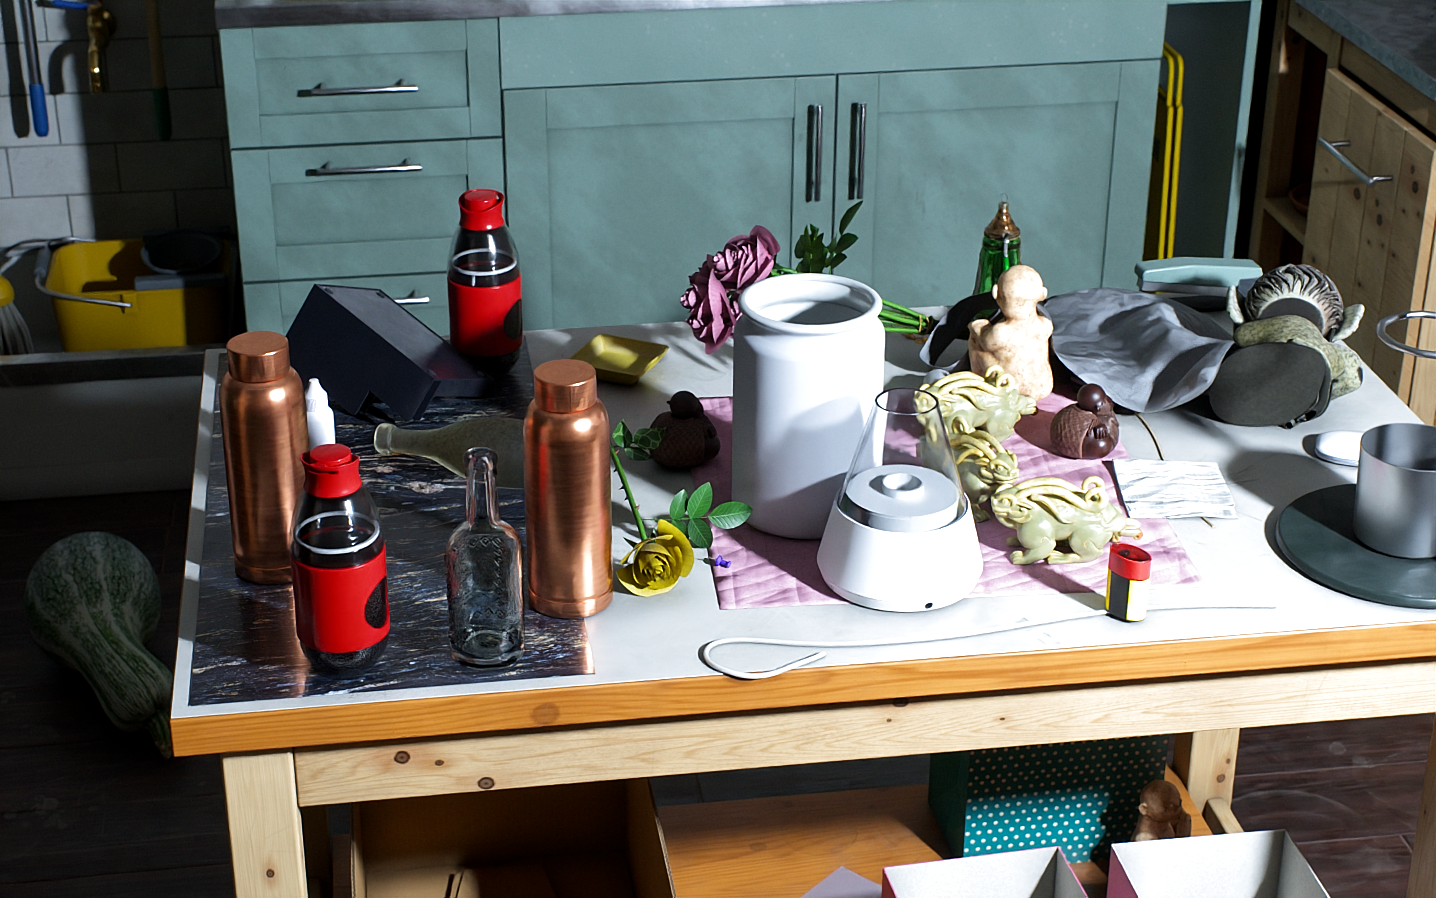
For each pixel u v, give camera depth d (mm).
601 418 1991
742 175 3989
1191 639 2026
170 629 3754
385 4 3760
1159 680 2096
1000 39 3942
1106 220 4124
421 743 2013
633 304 4064
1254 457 2336
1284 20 3951
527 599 2083
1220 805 2918
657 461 2314
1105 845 2778
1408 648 2062
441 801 2728
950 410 2329
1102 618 2054
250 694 1943
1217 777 2920
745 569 2133
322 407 2287
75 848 3230
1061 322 2588
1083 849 2775
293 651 2004
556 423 1974
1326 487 2252
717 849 2805
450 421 2410
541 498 2006
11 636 3737
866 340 2121
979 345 2437
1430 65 3436
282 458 2057
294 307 3968
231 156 3838
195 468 2317
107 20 4335
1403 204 3499
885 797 2901
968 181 4055
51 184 4468
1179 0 3959
